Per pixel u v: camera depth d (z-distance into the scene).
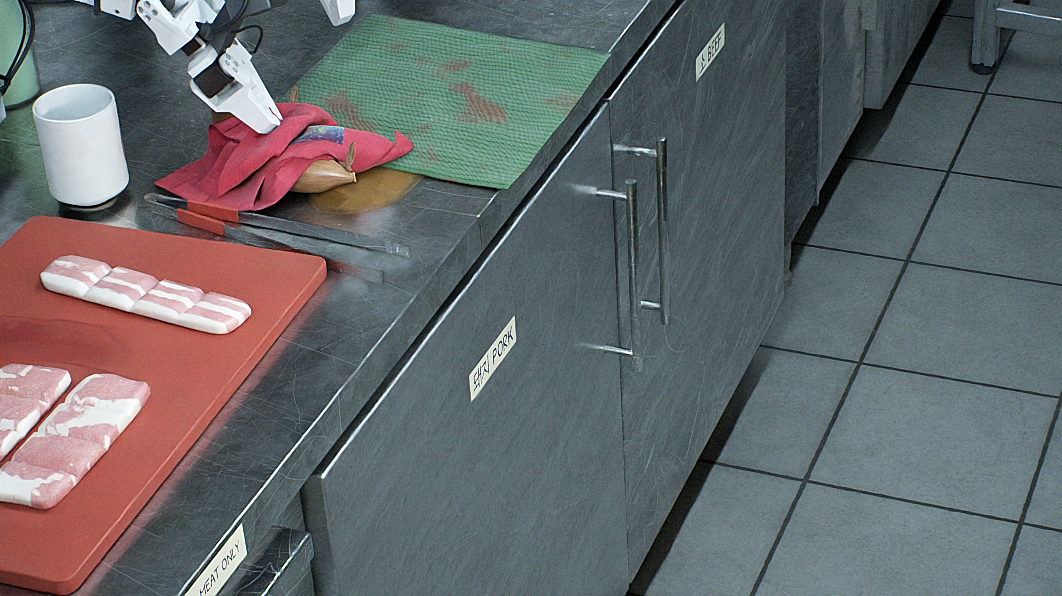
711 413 2.808
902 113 3.822
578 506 2.338
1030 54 3.986
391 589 1.875
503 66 2.168
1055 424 3.025
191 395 1.688
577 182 2.161
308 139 1.959
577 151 2.146
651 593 2.771
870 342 3.223
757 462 2.991
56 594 1.515
